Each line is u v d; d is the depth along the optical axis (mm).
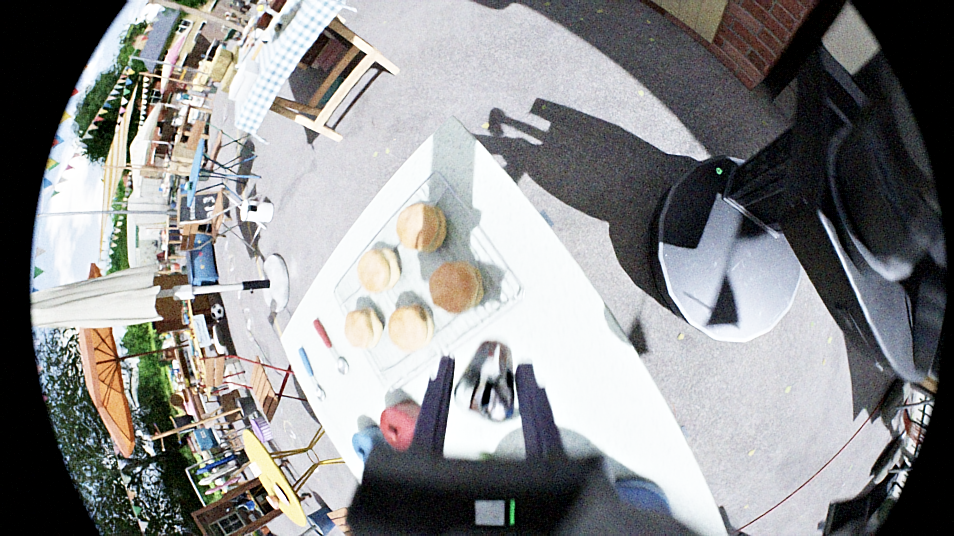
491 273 374
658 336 950
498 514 80
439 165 391
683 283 696
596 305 326
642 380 309
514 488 94
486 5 1071
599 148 976
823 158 109
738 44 512
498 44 1077
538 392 174
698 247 669
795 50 400
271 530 4348
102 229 1525
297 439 2075
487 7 1070
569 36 946
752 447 763
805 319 661
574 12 912
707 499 265
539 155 1069
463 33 1139
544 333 353
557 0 928
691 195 662
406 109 1298
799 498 562
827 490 447
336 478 1879
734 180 576
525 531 74
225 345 2809
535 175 1084
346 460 553
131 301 653
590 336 331
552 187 1063
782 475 657
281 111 1089
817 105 103
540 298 352
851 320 118
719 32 548
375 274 375
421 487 88
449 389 175
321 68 1620
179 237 4952
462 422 410
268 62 722
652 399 304
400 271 430
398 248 407
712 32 571
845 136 74
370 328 402
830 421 542
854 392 466
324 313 517
